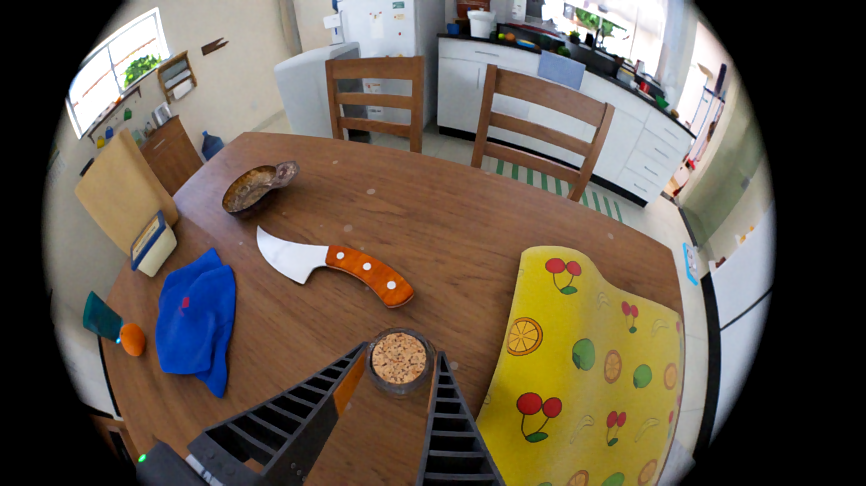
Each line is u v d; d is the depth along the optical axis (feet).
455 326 0.716
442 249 0.905
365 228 0.986
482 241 0.920
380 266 0.807
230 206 1.087
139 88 2.234
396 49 4.094
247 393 0.549
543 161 1.927
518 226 0.959
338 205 1.081
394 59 1.850
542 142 4.791
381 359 0.372
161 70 2.669
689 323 2.106
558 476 0.278
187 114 4.481
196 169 4.769
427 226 0.979
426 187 1.130
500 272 0.829
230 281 0.814
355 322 0.737
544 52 3.072
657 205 4.408
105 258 2.468
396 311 0.759
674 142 2.465
